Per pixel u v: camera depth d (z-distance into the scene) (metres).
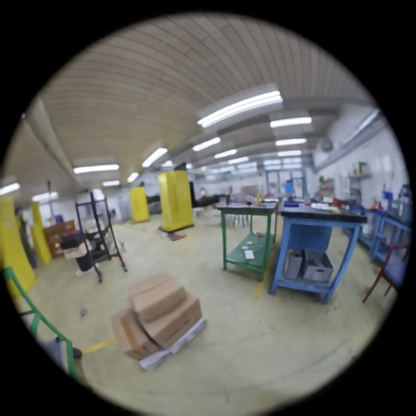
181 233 3.147
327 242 0.809
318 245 0.897
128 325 0.381
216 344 0.478
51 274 0.720
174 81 0.659
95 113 0.666
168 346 0.378
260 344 0.403
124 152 2.272
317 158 3.965
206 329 0.622
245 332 0.541
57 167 1.162
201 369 0.281
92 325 0.405
